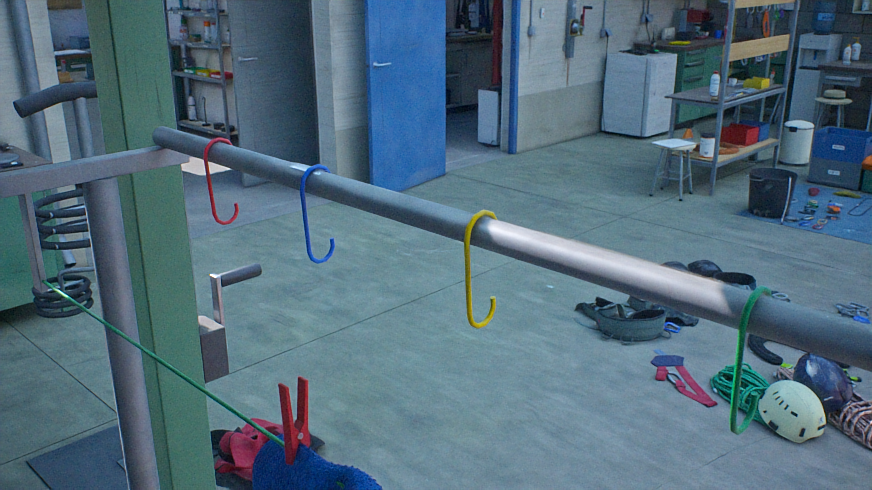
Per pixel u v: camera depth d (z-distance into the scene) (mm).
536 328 4212
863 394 3565
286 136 6940
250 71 6560
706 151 6516
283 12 6634
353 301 4554
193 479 1381
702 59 8806
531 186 6777
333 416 3422
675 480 2993
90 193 1006
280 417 3417
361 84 6322
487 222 678
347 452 3174
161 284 1252
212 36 8257
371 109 6139
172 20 8977
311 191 835
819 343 493
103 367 3841
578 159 7653
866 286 4713
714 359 3880
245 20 6421
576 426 3338
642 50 8723
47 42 4624
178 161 1079
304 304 4519
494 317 4343
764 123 7192
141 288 1247
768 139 7176
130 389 1099
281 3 6602
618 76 8429
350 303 4528
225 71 8357
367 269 5015
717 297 538
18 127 4620
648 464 3087
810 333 496
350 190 790
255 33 6507
